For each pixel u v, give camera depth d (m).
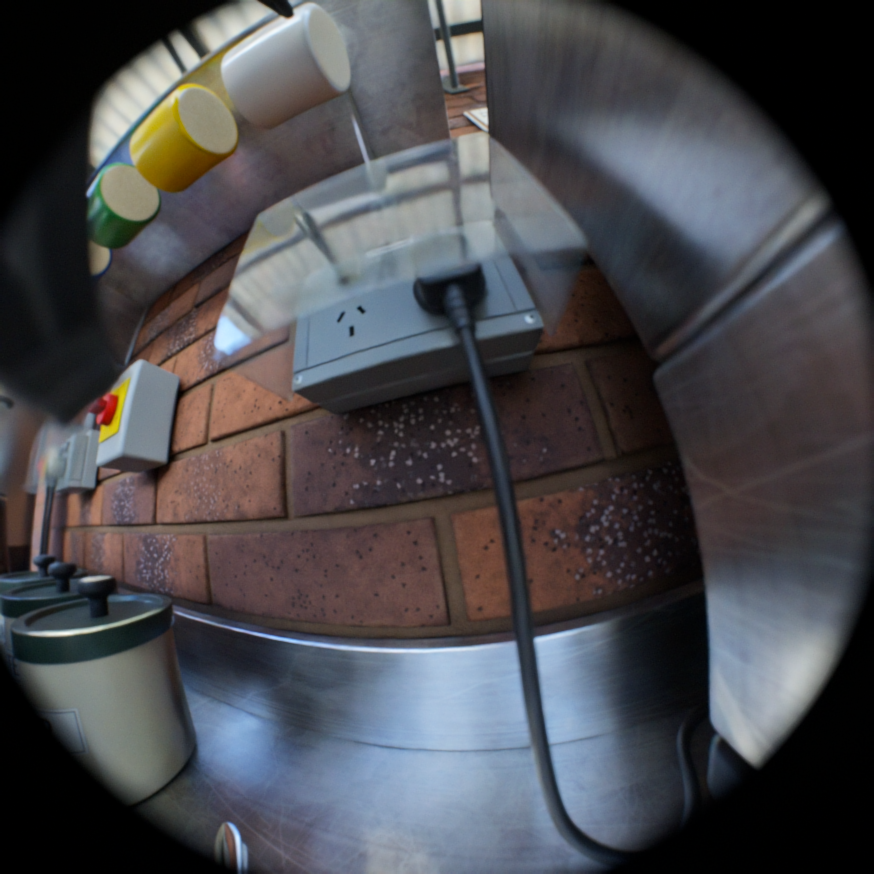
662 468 0.130
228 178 0.237
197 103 0.102
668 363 0.069
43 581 0.115
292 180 0.272
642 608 0.102
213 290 0.303
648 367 0.146
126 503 0.248
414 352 0.125
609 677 0.094
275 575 0.171
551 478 0.153
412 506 0.169
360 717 0.116
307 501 0.179
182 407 0.250
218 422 0.224
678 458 0.132
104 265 0.194
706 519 0.059
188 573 0.194
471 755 0.094
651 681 0.086
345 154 0.254
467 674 0.112
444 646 0.122
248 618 0.175
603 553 0.128
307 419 0.205
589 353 0.165
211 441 0.230
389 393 0.164
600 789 0.055
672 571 0.113
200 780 0.063
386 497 0.167
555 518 0.140
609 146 0.052
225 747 0.091
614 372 0.151
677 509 0.121
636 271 0.069
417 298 0.126
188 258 0.330
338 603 0.156
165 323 0.333
